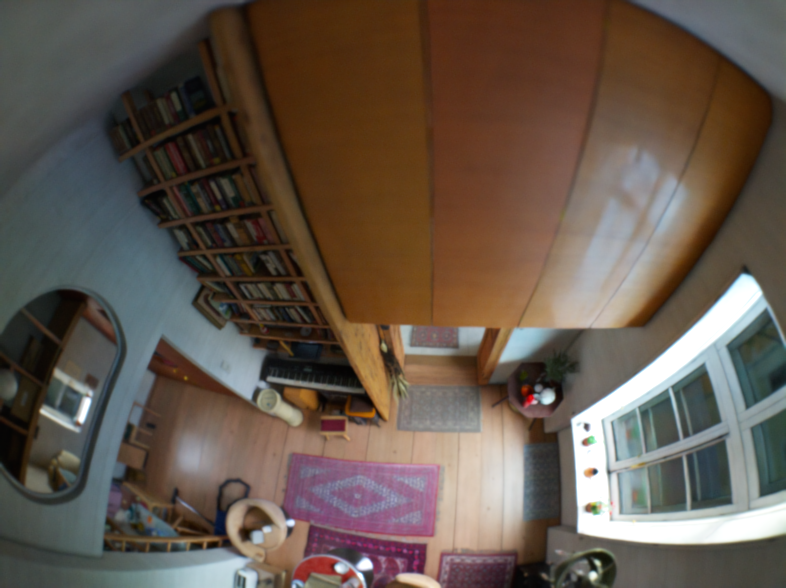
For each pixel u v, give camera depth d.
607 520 1.620
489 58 0.565
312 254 1.195
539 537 2.233
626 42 0.407
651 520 1.134
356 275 1.339
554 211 0.941
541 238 1.052
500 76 0.602
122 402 1.210
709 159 0.571
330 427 3.057
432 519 2.544
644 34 0.360
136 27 0.204
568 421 2.561
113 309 1.217
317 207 1.034
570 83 0.569
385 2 0.460
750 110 0.324
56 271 0.751
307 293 1.991
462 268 1.239
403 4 0.463
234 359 2.616
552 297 1.336
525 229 1.029
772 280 0.468
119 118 0.949
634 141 0.648
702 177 0.640
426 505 2.654
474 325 1.597
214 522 2.333
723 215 0.720
